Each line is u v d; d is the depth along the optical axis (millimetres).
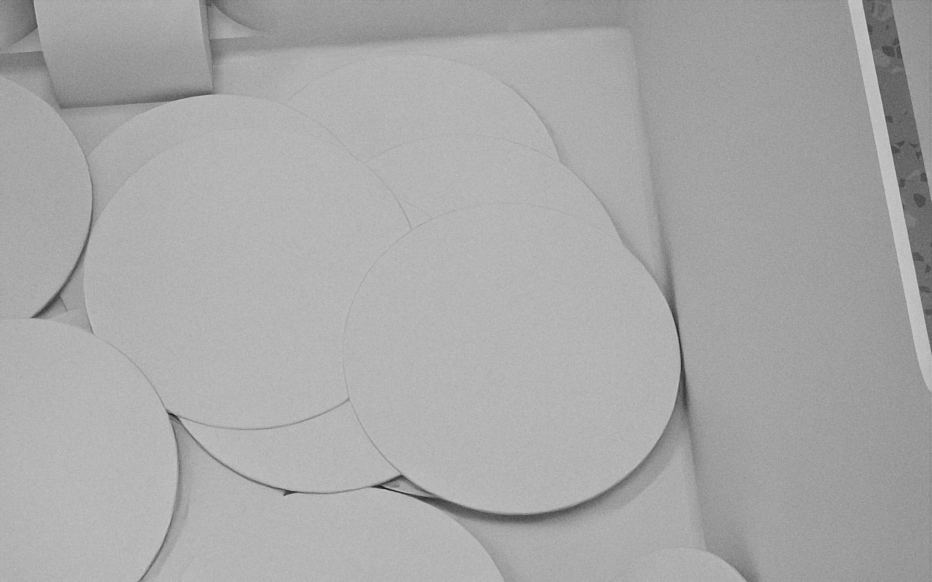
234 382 618
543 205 648
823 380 450
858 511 428
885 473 405
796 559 490
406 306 629
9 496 605
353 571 596
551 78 678
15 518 602
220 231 638
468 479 607
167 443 608
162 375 618
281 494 610
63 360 618
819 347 452
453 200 648
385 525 603
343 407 617
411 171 652
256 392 617
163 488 603
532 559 612
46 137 659
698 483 617
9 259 642
